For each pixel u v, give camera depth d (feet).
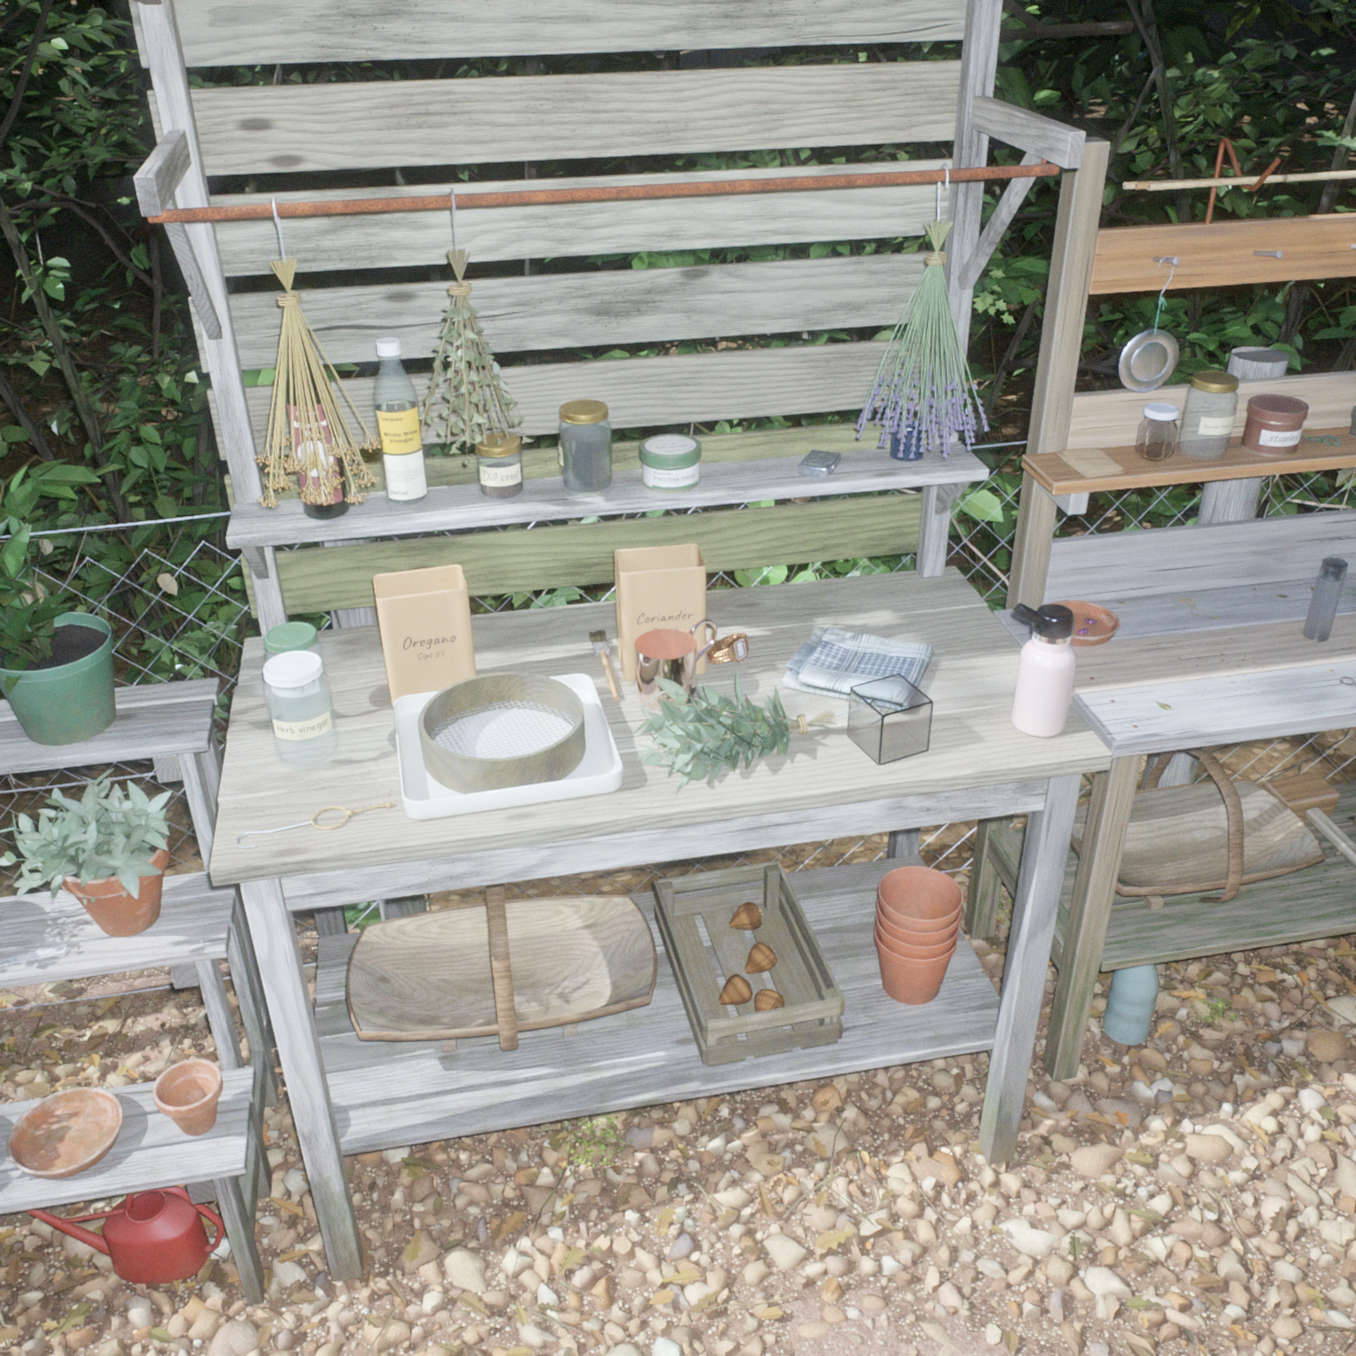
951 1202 6.951
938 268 5.469
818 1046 6.728
